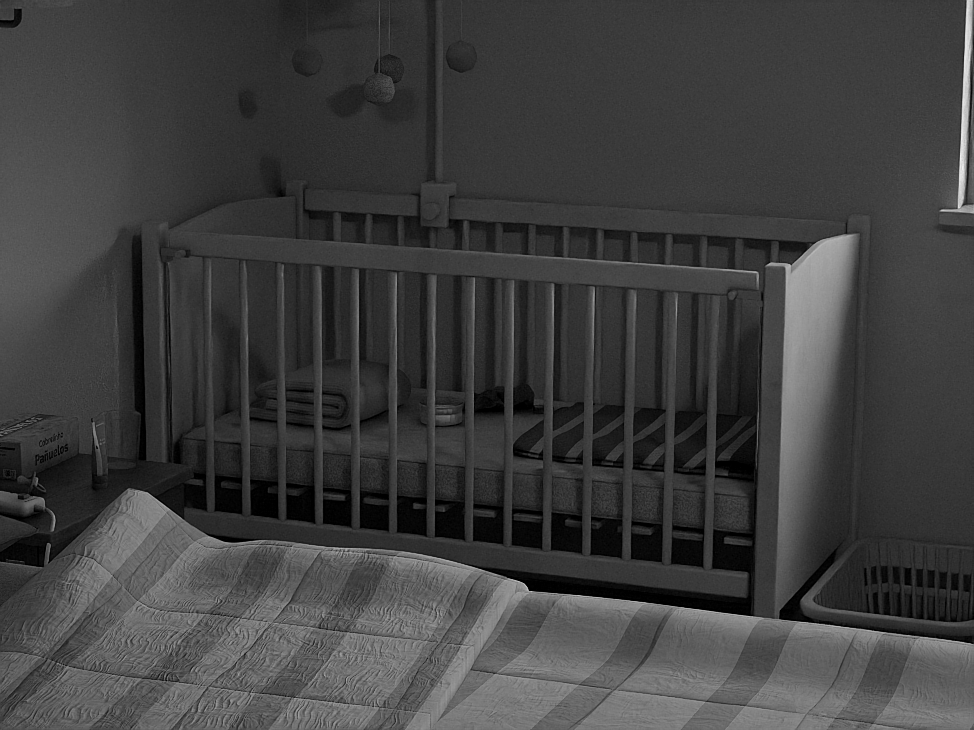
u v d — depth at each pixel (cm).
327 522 539.8
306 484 467.5
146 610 312.0
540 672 297.9
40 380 443.0
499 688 292.1
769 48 483.8
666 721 281.4
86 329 456.7
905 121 476.7
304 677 287.2
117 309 466.9
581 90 499.6
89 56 449.6
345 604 314.9
